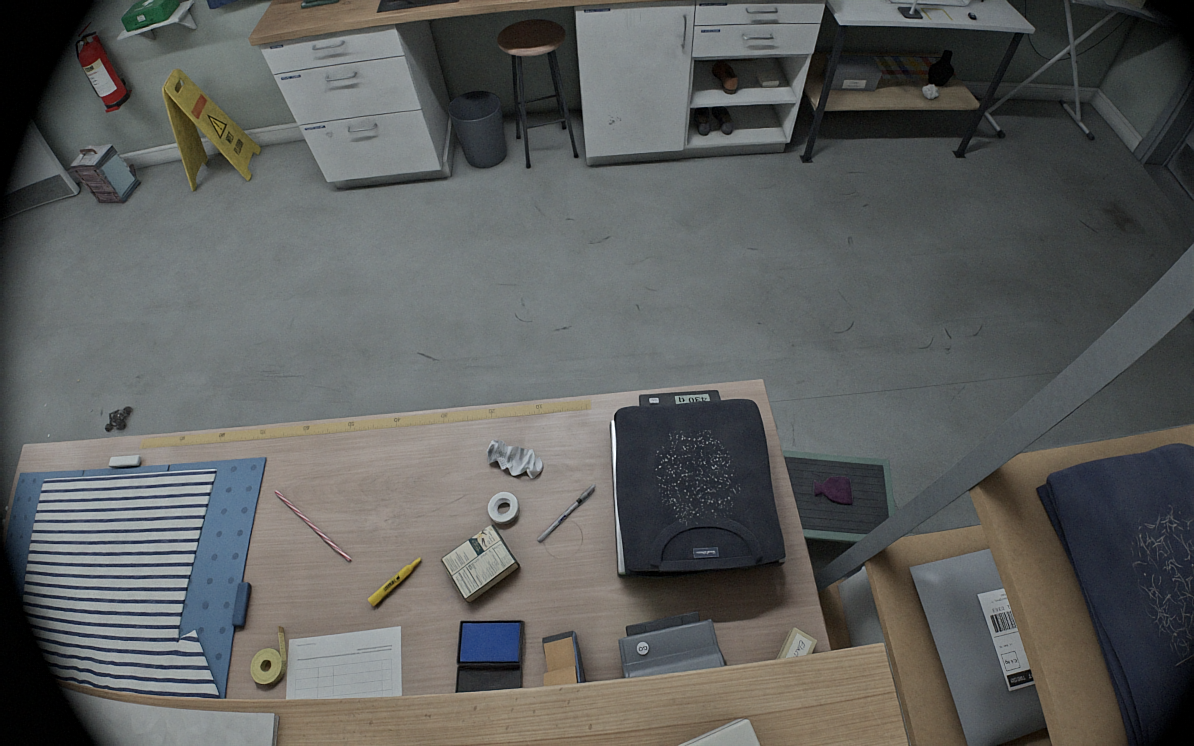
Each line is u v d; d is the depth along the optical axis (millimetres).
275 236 2716
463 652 923
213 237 2728
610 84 2503
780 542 940
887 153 3005
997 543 594
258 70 2748
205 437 1146
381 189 2877
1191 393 2200
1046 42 3009
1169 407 2166
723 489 982
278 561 1012
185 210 2848
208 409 2202
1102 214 2786
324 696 892
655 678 512
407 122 2544
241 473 1099
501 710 498
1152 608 512
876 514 1690
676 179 2887
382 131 2566
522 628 945
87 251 2718
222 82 2763
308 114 2433
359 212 2789
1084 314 2427
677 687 508
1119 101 3133
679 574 940
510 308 2457
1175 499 571
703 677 512
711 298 2477
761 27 2331
